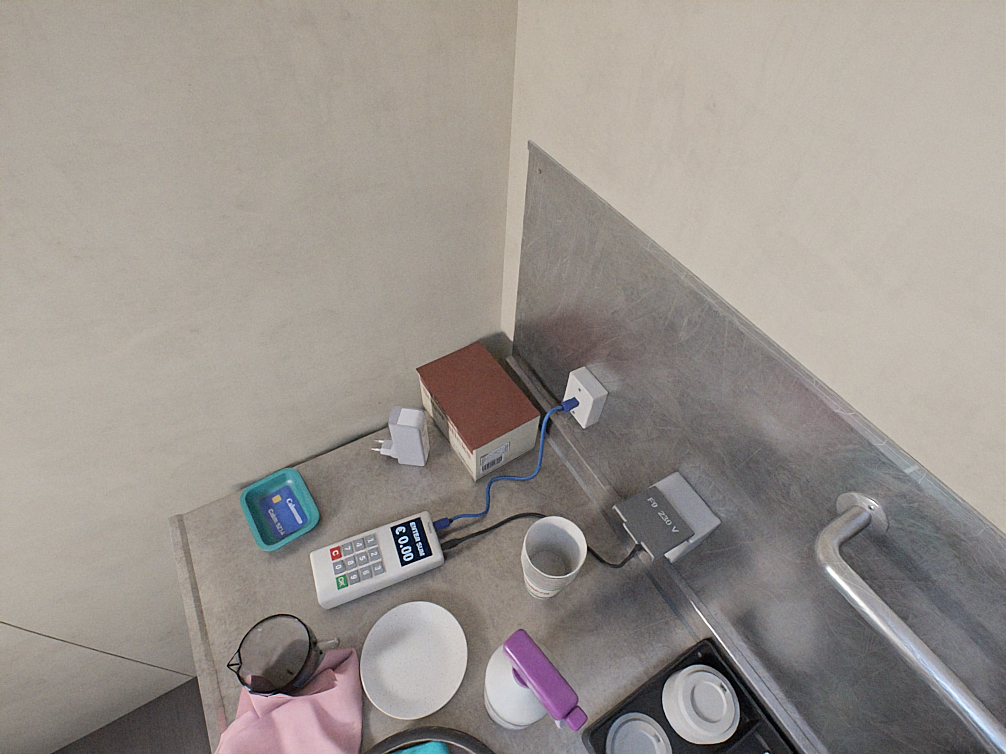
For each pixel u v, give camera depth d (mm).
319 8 465
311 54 489
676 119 434
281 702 638
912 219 309
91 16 390
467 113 622
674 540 558
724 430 535
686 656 677
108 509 777
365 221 656
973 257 290
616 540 826
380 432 926
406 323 837
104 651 1063
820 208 356
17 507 684
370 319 787
